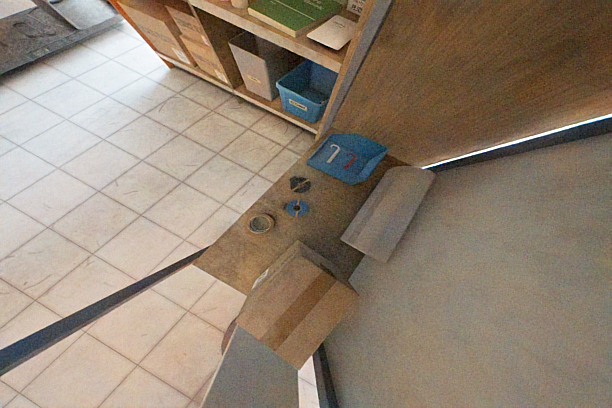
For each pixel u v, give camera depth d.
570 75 0.236
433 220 0.380
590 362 0.134
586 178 0.220
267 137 0.834
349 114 0.538
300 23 0.396
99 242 0.635
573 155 0.252
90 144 0.743
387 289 0.341
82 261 0.612
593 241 0.177
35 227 0.631
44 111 0.770
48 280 0.587
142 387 0.528
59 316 0.561
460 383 0.178
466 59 0.275
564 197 0.224
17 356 0.146
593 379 0.129
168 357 0.555
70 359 0.532
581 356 0.138
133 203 0.687
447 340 0.212
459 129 0.397
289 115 0.757
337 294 0.299
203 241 0.668
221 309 0.607
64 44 0.821
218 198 0.724
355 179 0.451
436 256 0.309
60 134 0.745
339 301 0.296
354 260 0.458
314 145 0.554
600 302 0.149
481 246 0.260
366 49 0.280
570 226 0.199
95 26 0.854
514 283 0.201
